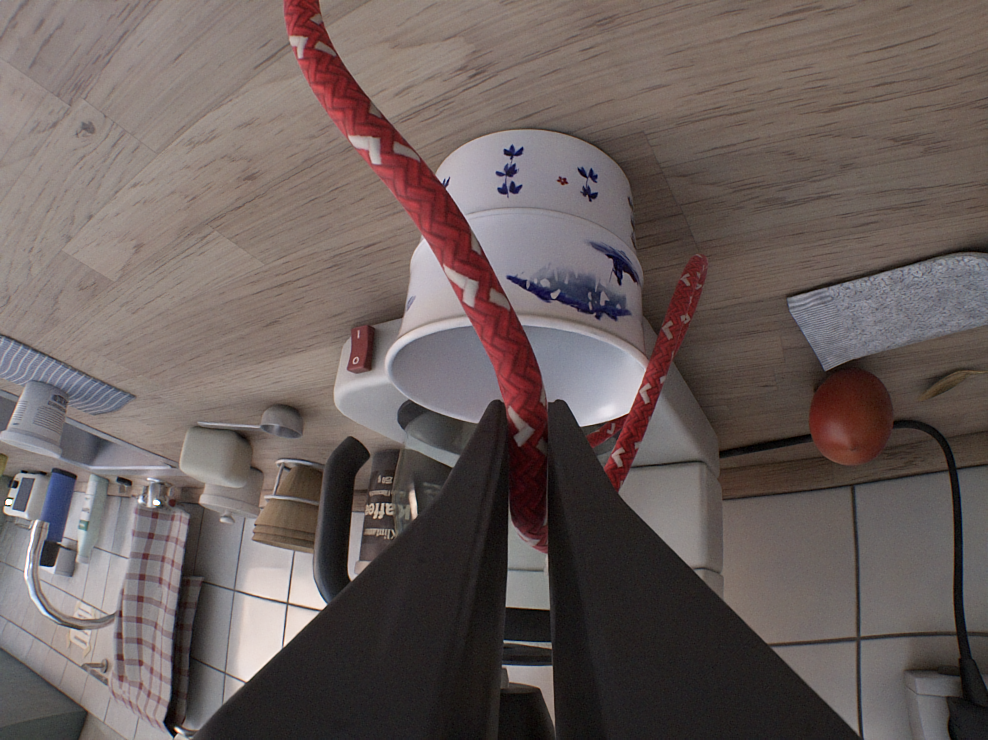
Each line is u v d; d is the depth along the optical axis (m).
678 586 0.051
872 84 0.142
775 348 0.309
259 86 0.167
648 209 0.215
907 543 0.425
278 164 0.204
